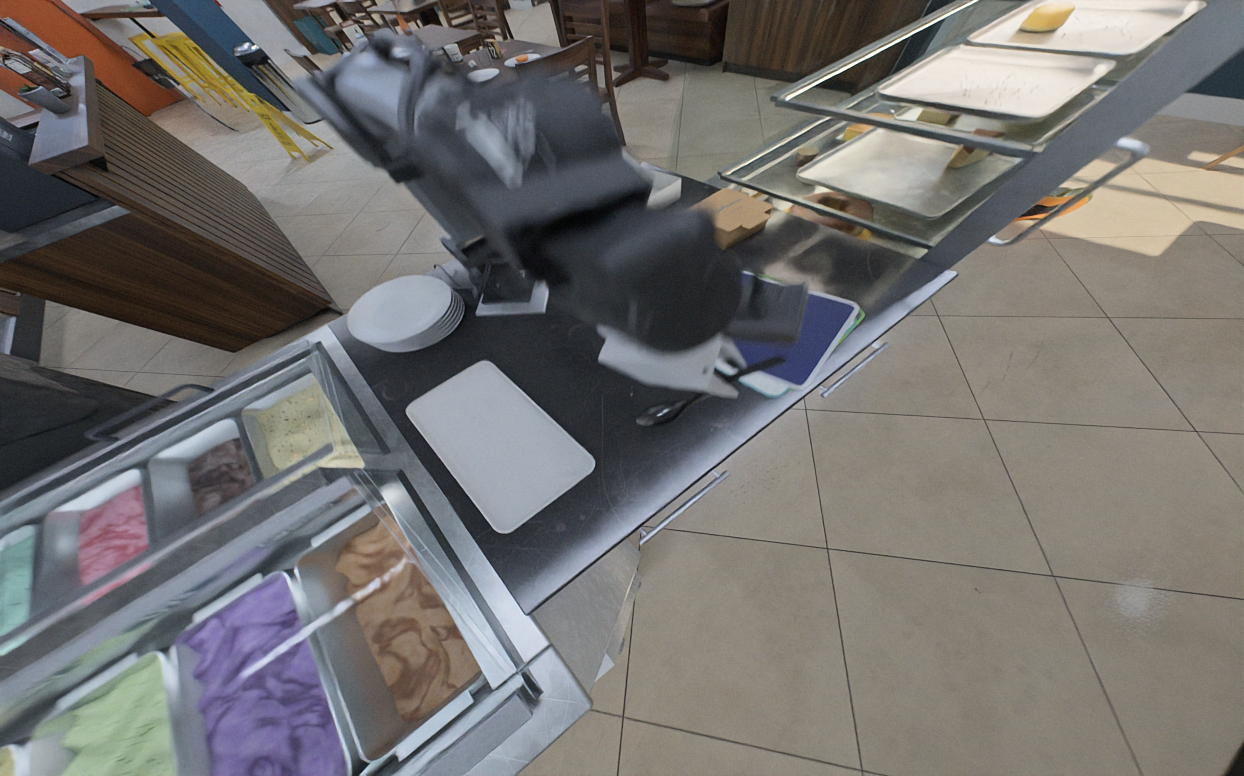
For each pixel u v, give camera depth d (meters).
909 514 1.097
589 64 1.591
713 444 0.468
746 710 0.910
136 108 4.710
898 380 1.338
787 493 1.176
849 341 0.525
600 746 0.910
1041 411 1.209
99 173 1.193
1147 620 0.901
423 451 0.521
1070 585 0.957
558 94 0.121
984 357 1.342
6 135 1.131
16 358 1.061
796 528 1.118
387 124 0.187
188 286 1.470
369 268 2.196
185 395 1.807
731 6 2.613
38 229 1.160
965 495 1.105
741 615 1.017
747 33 2.680
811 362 0.509
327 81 0.226
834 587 1.024
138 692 0.462
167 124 4.495
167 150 2.057
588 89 0.127
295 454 0.642
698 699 0.934
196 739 0.415
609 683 0.976
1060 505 1.058
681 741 0.896
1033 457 1.137
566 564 0.414
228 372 1.857
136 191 1.283
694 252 0.120
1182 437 1.111
